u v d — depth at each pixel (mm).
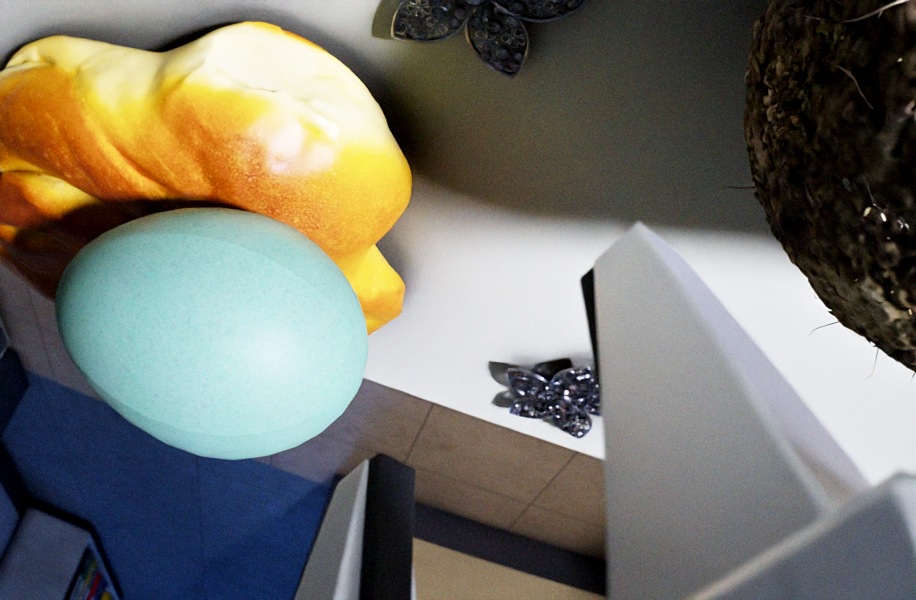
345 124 221
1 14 247
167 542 3333
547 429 358
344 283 205
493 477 2120
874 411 295
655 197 244
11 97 233
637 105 221
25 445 2912
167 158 218
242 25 220
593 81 218
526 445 1955
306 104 217
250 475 2511
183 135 215
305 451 2274
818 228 132
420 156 255
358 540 76
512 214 264
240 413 187
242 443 194
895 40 112
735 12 192
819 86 124
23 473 3195
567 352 313
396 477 81
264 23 220
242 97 213
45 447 2859
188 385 183
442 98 235
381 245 291
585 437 356
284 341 187
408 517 79
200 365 182
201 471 2596
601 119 227
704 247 255
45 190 238
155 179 222
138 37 243
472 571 2276
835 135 123
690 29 199
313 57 222
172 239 191
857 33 118
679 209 245
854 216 124
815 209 132
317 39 229
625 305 60
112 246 195
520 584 2285
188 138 215
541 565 2327
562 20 206
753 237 246
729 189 235
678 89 213
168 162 218
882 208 119
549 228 265
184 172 218
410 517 79
